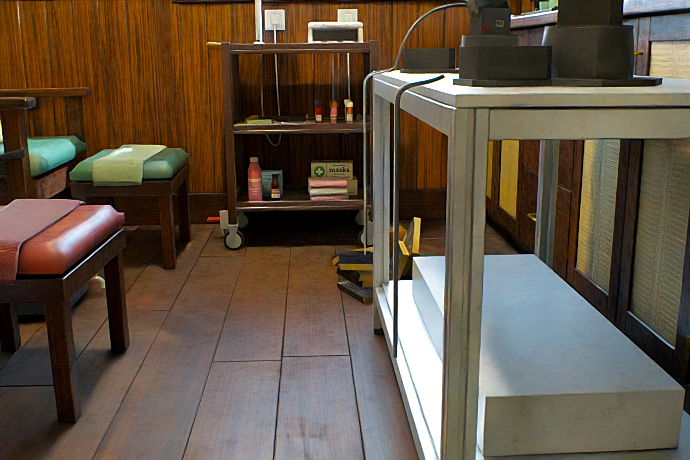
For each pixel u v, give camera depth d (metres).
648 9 1.509
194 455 1.413
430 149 3.308
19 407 1.610
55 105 3.190
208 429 1.512
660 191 1.557
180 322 2.119
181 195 2.977
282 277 2.535
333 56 3.102
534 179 2.420
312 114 3.249
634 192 1.668
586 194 1.982
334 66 3.204
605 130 0.857
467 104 0.841
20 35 3.115
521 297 1.530
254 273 2.584
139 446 1.446
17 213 1.707
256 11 2.906
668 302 1.530
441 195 3.350
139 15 3.118
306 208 2.856
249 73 3.195
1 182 2.431
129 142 3.242
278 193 2.912
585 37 1.008
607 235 1.845
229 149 2.785
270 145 3.273
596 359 1.218
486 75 0.993
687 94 0.849
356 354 1.884
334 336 2.004
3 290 1.454
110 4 3.102
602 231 1.877
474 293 0.895
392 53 3.204
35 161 2.476
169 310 2.221
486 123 0.847
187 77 3.187
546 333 1.333
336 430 1.505
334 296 2.333
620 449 1.124
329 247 2.919
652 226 1.597
